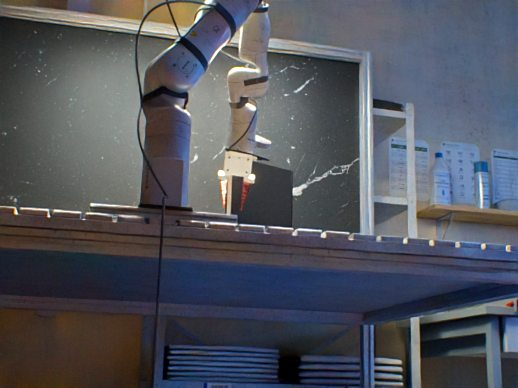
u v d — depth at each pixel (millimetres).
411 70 3649
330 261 1477
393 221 3428
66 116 2640
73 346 2937
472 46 3777
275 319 2590
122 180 2632
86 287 2160
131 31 2760
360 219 2806
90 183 2603
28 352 2889
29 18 2680
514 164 3671
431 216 3431
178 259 1399
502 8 3884
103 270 1829
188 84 1489
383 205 2969
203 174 2707
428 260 1517
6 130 2579
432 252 1513
